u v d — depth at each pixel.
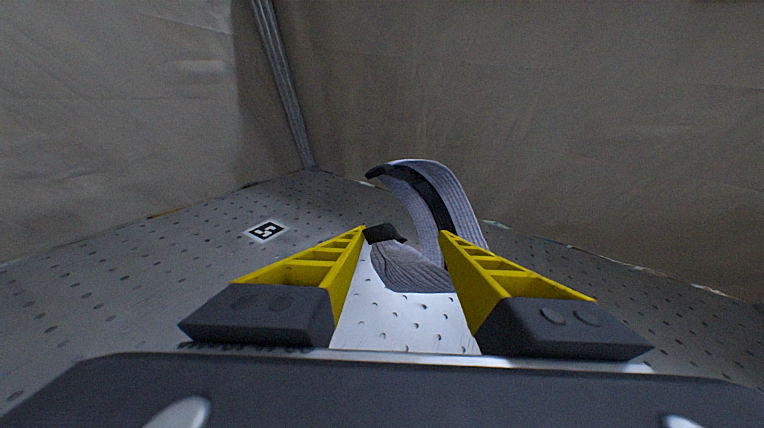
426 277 0.090
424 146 0.590
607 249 0.583
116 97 0.377
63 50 0.313
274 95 0.624
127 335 0.301
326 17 0.448
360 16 0.427
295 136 0.748
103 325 0.308
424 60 0.429
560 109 0.394
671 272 0.555
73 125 0.356
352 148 0.724
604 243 0.577
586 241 0.600
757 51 0.263
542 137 0.441
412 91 0.488
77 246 0.422
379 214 0.659
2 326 0.293
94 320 0.313
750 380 0.351
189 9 0.396
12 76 0.293
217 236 0.493
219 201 0.617
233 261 0.436
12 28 0.276
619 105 0.362
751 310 0.492
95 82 0.351
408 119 0.546
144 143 0.439
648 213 0.471
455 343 0.346
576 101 0.375
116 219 0.470
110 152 0.408
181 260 0.423
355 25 0.442
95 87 0.353
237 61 0.508
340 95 0.578
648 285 0.524
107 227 0.461
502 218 0.681
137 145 0.432
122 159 0.426
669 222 0.463
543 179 0.521
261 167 0.720
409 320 0.371
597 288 0.494
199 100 0.489
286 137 0.741
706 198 0.404
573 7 0.300
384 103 0.550
